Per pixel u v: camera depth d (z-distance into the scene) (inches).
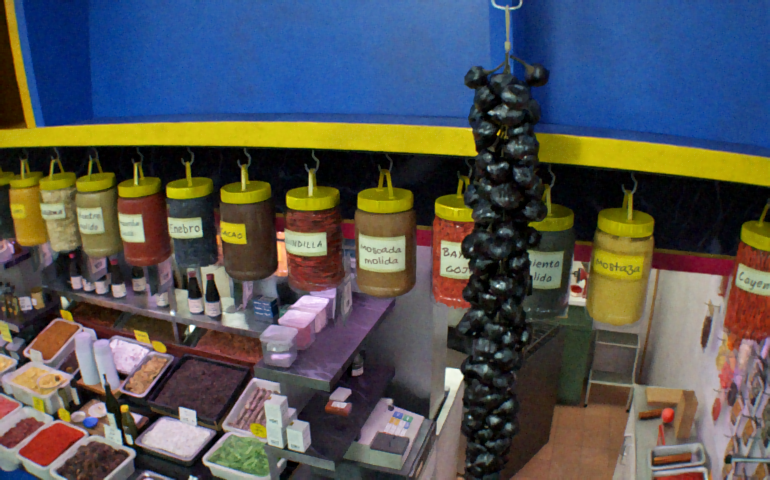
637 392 114.15
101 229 63.78
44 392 109.67
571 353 164.21
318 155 76.49
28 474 105.14
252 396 111.07
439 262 51.58
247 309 124.25
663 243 65.22
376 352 105.45
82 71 60.20
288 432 82.19
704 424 94.34
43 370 117.14
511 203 33.13
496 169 33.36
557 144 40.17
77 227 68.43
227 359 119.14
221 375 113.17
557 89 46.54
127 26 58.01
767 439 53.16
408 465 91.43
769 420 54.32
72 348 124.74
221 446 98.80
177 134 50.19
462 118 49.89
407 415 101.33
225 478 94.77
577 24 44.23
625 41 43.31
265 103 55.57
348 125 44.85
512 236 34.49
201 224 59.07
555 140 40.13
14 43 52.45
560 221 47.00
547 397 145.28
